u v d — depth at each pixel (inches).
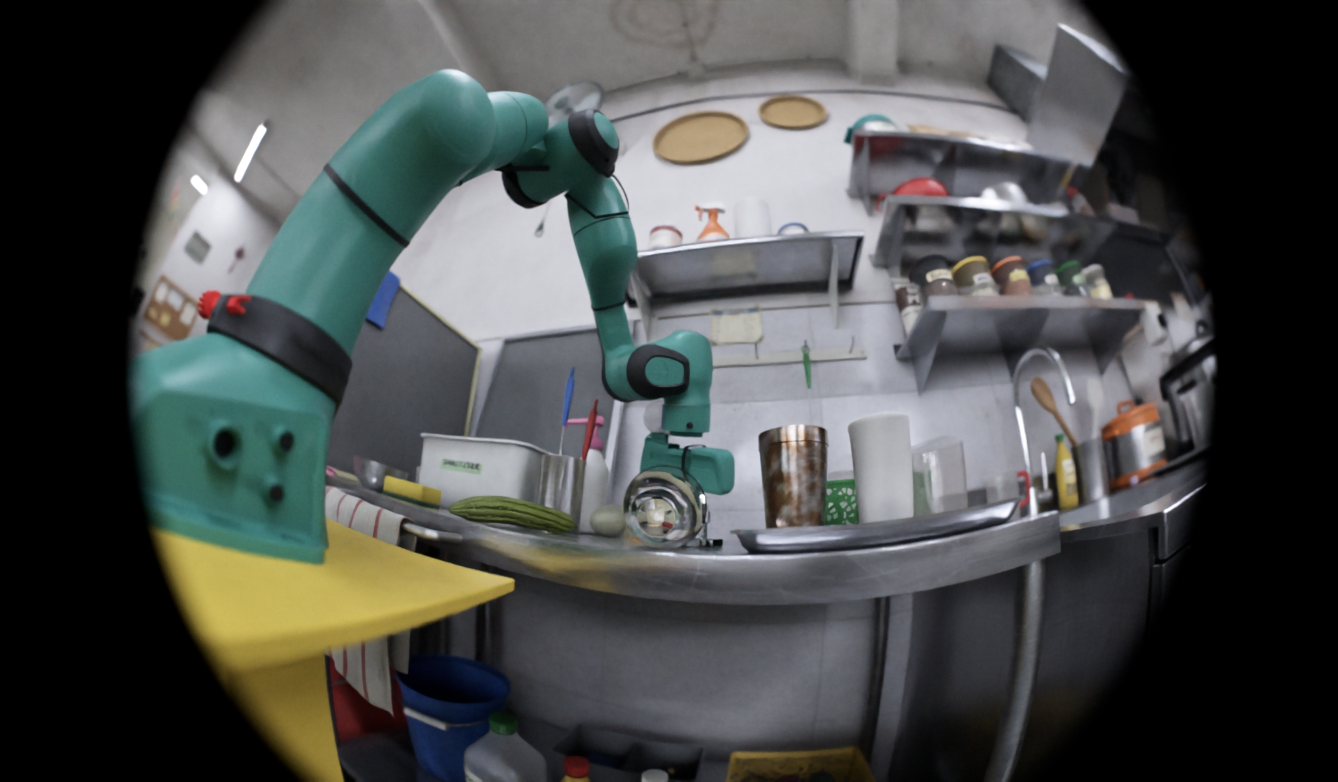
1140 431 14.50
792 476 13.82
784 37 58.83
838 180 47.82
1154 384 19.42
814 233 33.38
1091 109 17.79
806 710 23.23
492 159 14.38
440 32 47.34
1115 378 23.64
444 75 7.59
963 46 45.97
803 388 36.93
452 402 42.50
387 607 4.46
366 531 12.04
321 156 75.26
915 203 29.22
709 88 69.56
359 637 3.32
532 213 63.33
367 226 7.72
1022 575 7.72
